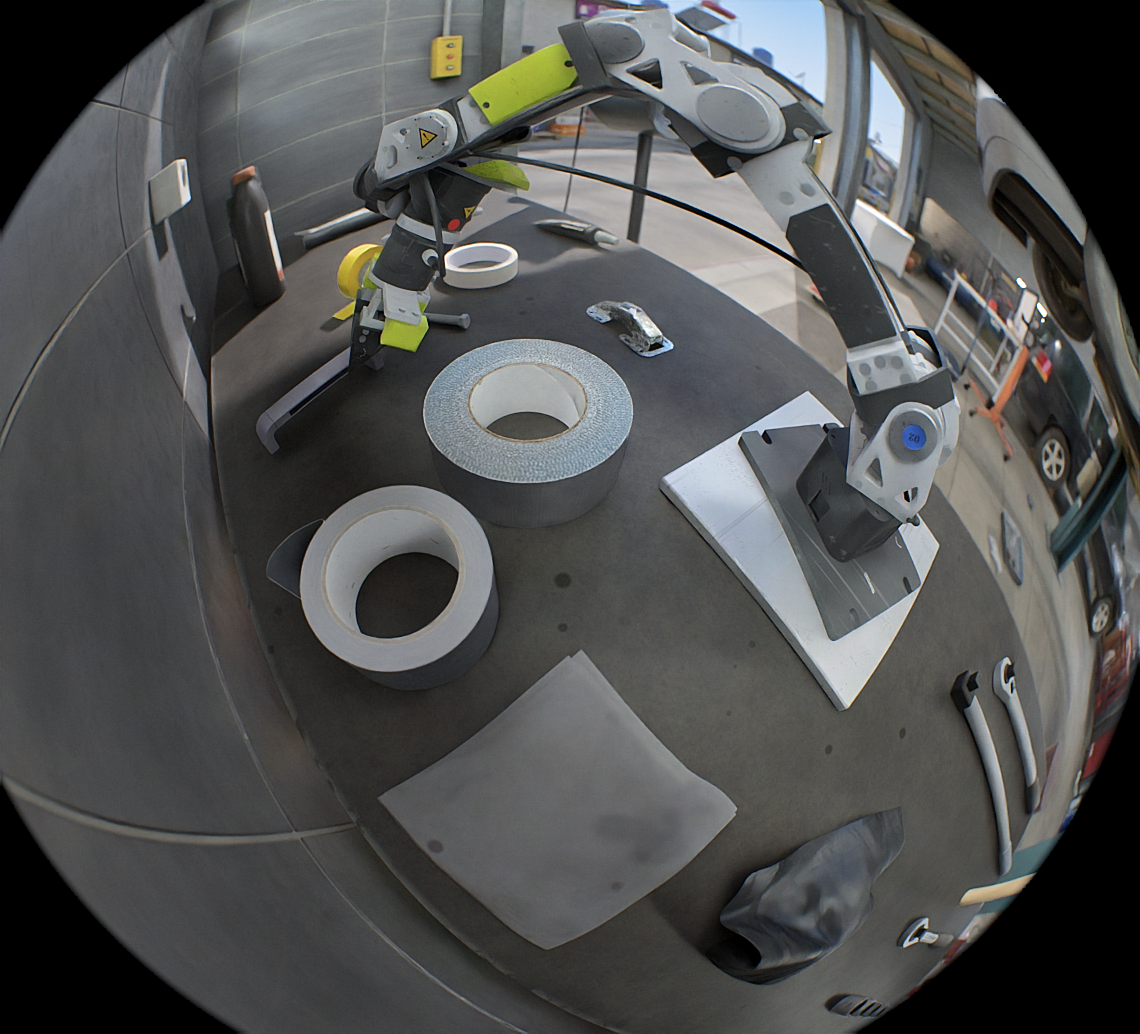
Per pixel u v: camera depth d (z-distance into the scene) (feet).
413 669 0.662
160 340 0.862
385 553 0.926
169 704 0.377
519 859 0.584
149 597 0.474
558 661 0.837
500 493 0.897
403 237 0.933
